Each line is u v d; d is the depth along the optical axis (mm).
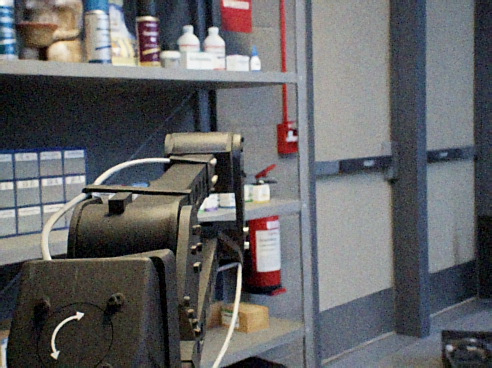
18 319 333
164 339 365
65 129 2402
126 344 324
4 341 1817
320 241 3707
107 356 321
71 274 343
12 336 329
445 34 4586
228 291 2993
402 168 4149
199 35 2832
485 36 4842
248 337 2444
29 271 345
